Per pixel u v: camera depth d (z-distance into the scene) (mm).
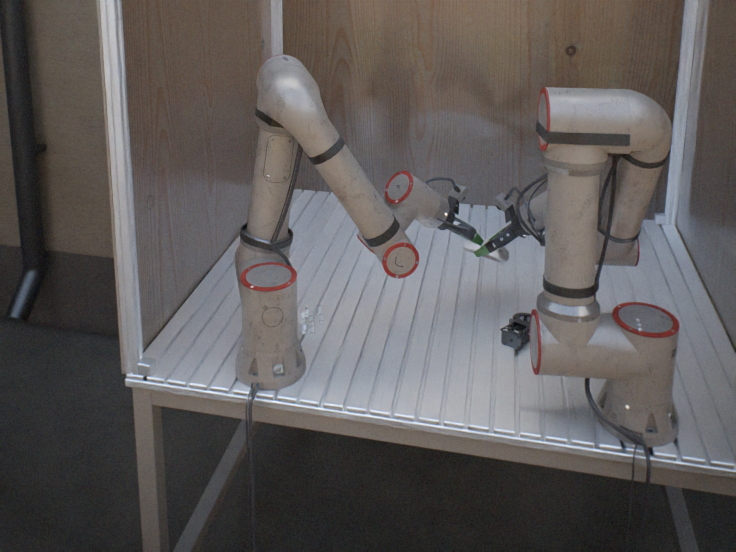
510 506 2258
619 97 1337
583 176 1343
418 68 2392
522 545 2123
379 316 1794
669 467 1355
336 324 1761
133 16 1547
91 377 2860
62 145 2997
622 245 1564
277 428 2587
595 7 2236
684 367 1601
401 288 1925
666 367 1360
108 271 3064
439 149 2431
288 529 2176
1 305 3228
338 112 2481
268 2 2403
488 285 1937
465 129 2399
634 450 1348
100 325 3128
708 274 1910
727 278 1750
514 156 2382
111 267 3056
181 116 1798
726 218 1780
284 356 1537
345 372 1584
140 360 1579
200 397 1560
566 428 1436
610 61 2258
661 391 1367
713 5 1981
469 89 2370
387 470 2399
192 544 1861
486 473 2387
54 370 2902
